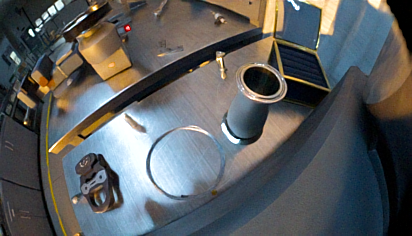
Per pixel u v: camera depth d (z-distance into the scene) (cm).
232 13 37.5
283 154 9.7
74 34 15.2
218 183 17.2
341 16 11.7
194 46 30.2
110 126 23.5
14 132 85.7
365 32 7.5
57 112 28.4
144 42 34.3
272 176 6.4
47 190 104.0
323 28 18.2
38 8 253.0
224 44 32.1
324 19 16.3
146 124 22.7
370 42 7.8
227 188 16.9
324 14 15.4
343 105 6.4
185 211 16.2
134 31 39.1
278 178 6.0
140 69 29.0
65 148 127.7
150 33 36.4
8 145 67.6
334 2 10.7
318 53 24.0
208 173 18.2
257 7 26.9
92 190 16.7
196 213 11.7
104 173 17.7
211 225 5.6
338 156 5.1
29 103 24.1
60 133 24.9
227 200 9.0
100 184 17.0
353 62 14.6
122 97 28.1
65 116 27.0
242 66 12.6
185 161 19.3
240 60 26.6
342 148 5.2
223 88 23.9
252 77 13.9
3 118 66.6
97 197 17.9
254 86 15.2
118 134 22.5
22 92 20.3
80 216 16.2
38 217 66.5
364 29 7.3
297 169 5.7
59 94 30.2
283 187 5.4
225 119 20.8
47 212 88.6
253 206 5.4
